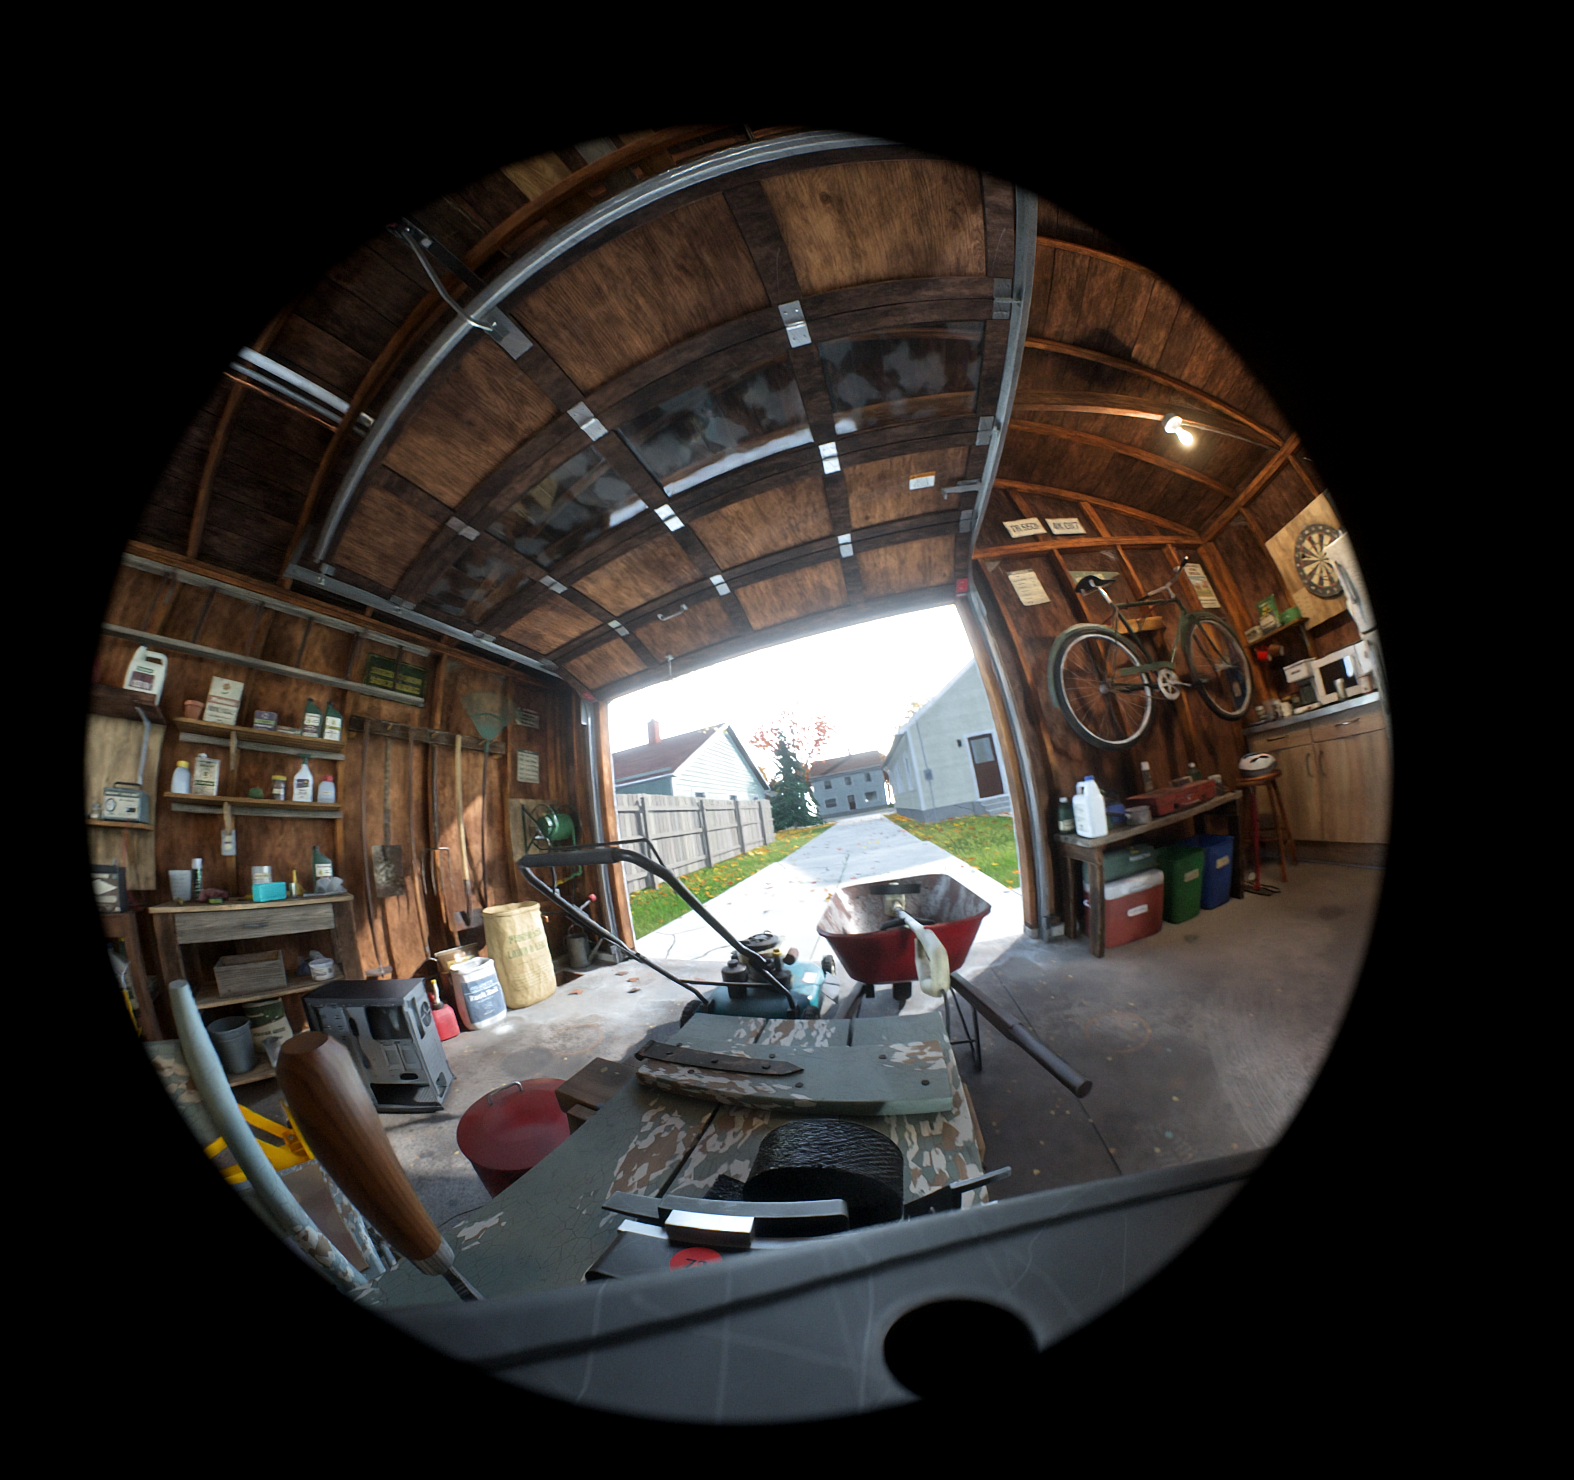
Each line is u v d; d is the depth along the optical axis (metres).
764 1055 0.309
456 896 1.781
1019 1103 0.535
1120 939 0.981
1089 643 1.469
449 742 1.838
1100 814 1.073
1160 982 0.626
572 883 2.647
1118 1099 0.356
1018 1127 0.460
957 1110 0.181
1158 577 1.208
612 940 0.927
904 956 0.868
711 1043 0.344
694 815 8.125
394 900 1.384
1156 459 0.736
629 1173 0.165
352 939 0.850
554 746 2.799
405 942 1.371
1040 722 1.536
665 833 6.732
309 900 0.715
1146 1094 0.307
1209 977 0.461
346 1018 0.580
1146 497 1.060
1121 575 1.348
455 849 1.856
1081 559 1.475
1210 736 1.058
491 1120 0.396
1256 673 0.790
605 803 2.545
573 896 2.498
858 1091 0.226
